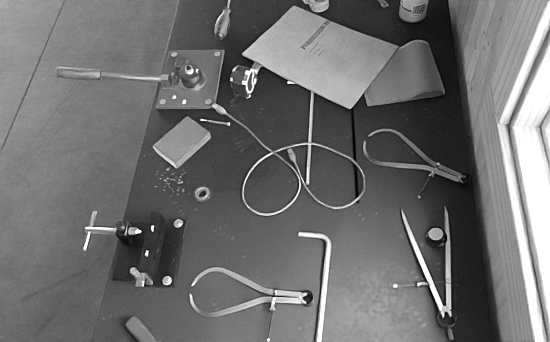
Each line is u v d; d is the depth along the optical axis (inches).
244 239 40.54
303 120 46.05
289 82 48.21
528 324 27.66
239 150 44.97
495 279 36.45
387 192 41.58
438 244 38.49
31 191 88.69
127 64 102.40
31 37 108.99
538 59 28.68
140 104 96.70
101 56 104.20
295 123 45.95
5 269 81.45
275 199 42.15
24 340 75.24
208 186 43.35
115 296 39.04
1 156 93.21
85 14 111.27
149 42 105.07
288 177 43.12
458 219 39.82
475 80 42.88
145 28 107.33
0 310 77.97
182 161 44.46
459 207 40.34
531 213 29.81
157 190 43.59
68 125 95.59
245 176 43.54
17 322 76.76
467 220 39.72
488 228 38.40
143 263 38.08
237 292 38.36
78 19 110.63
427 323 35.99
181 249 40.41
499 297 35.46
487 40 39.41
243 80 45.94
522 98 31.18
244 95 47.35
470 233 39.15
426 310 36.46
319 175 42.96
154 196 43.31
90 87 100.06
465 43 46.67
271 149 44.73
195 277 39.26
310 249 39.62
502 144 33.01
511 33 31.21
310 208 41.44
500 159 33.05
